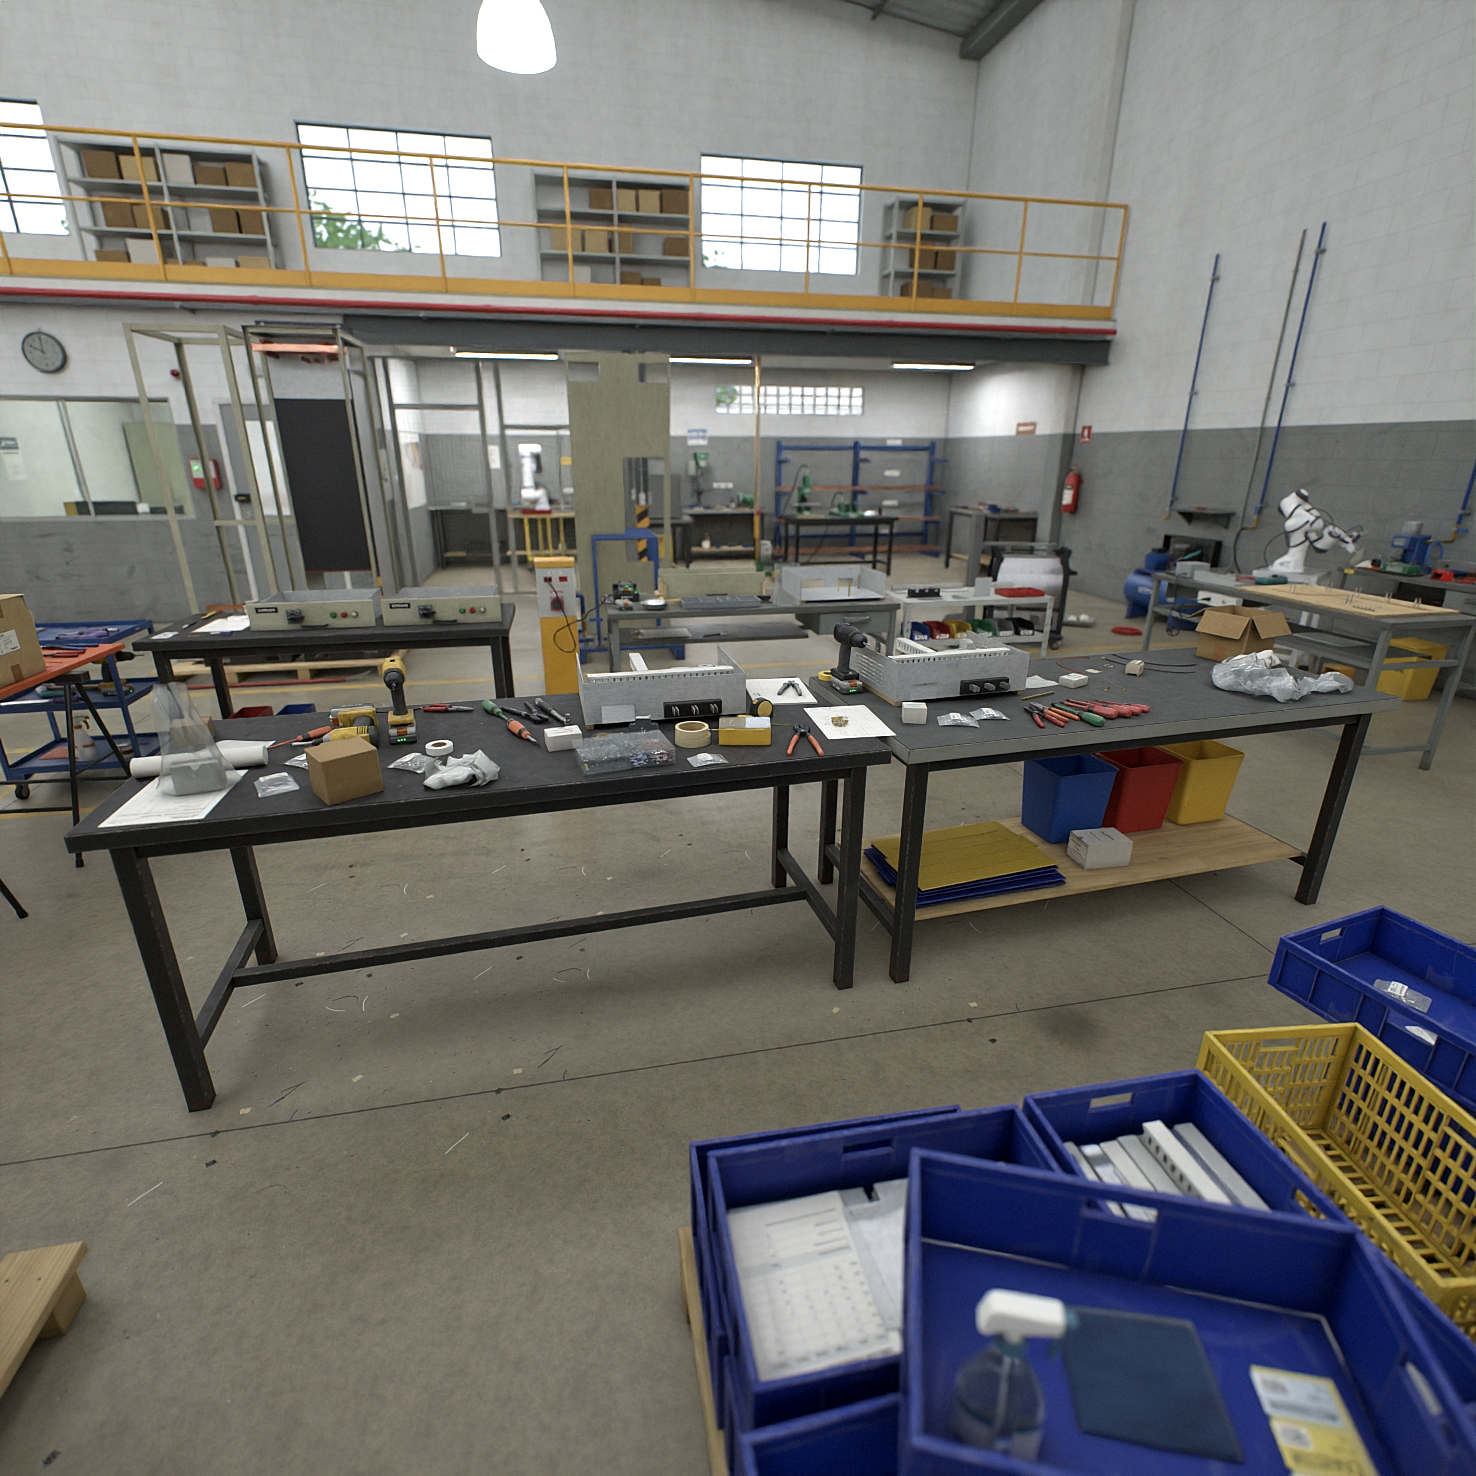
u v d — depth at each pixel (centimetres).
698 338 801.7
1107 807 316.3
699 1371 135.6
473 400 1126.7
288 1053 226.2
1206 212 748.7
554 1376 147.5
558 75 1020.3
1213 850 302.2
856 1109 207.6
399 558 904.6
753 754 218.0
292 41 955.5
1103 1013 243.5
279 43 953.7
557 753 218.2
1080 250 907.2
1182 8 760.1
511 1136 199.1
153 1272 165.9
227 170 953.4
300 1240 172.8
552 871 324.5
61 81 925.3
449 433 1134.7
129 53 929.2
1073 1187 105.4
